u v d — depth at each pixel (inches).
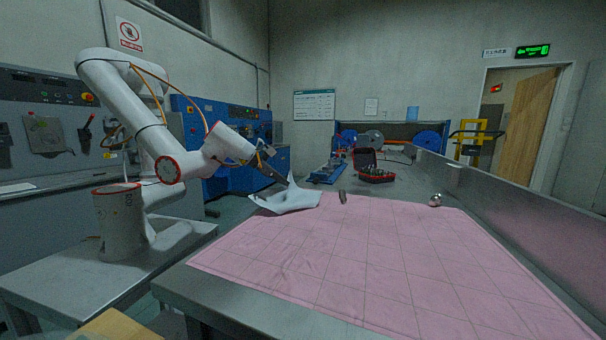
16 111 46.36
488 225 20.72
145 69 24.00
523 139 130.40
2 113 44.54
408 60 127.35
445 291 12.16
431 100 127.13
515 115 141.55
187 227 29.75
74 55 58.39
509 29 107.31
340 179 39.34
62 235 44.39
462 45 116.02
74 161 56.62
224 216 93.01
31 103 48.37
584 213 11.53
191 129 92.01
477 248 16.69
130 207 22.55
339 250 16.21
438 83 123.99
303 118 160.79
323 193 30.53
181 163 18.68
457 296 11.79
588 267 11.02
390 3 124.71
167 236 27.19
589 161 94.84
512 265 14.58
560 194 108.24
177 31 87.69
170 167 18.45
